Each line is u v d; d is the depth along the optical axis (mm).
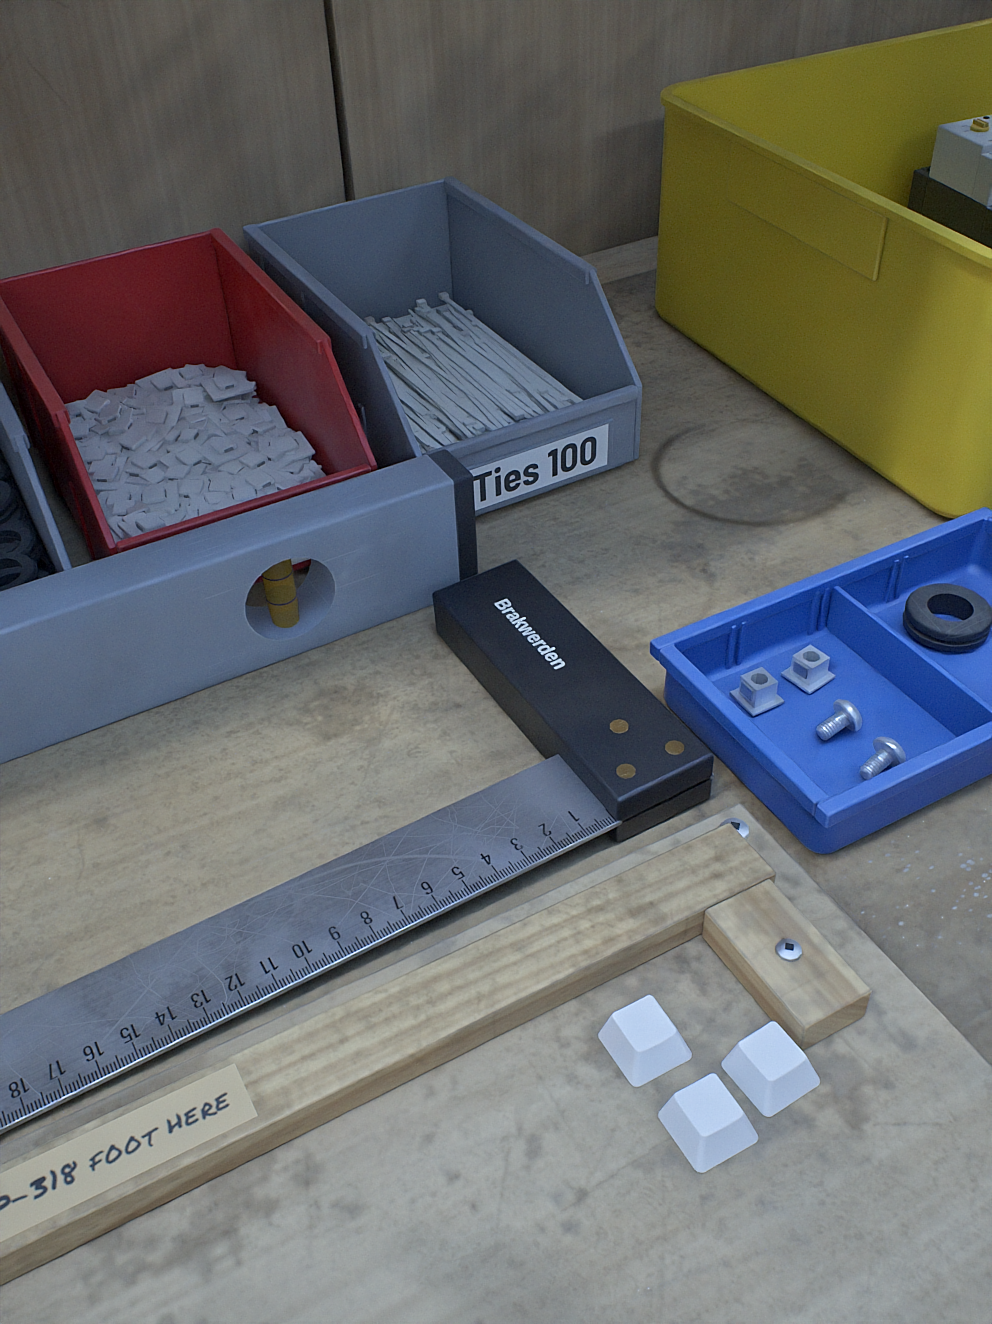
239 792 408
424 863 371
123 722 434
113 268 551
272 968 347
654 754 385
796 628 446
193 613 423
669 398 587
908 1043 318
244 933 357
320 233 584
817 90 619
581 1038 322
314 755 419
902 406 499
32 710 414
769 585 479
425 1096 312
